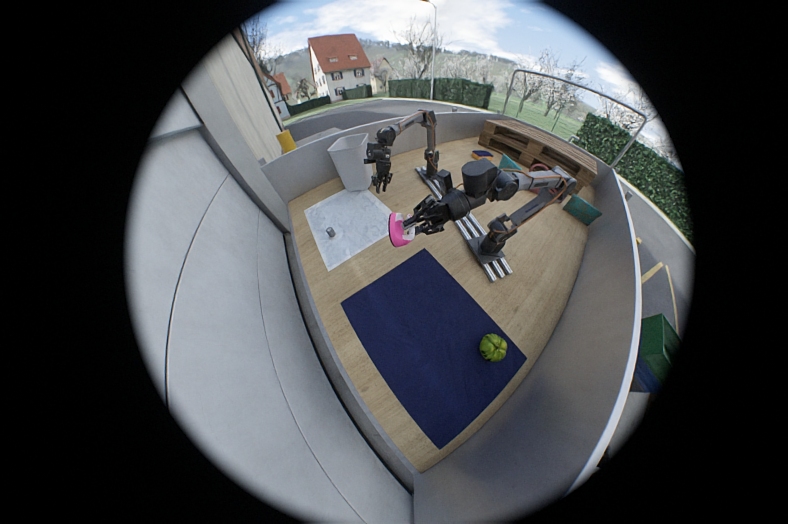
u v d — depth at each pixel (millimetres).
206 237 431
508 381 369
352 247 680
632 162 2566
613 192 609
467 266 611
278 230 1430
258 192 1023
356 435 572
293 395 469
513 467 131
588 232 711
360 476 339
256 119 1136
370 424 667
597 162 925
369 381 397
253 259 778
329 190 959
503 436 222
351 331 485
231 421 174
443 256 641
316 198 918
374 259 642
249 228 867
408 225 365
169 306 177
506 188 300
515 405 293
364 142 719
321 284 583
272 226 1313
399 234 393
